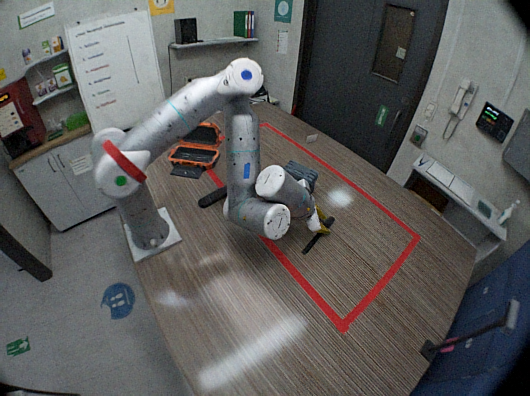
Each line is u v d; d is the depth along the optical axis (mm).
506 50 423
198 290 646
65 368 834
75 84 1168
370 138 1482
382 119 1331
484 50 533
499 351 242
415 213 894
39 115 1181
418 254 730
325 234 816
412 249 750
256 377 459
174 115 469
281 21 1525
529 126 435
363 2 1000
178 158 1135
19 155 1070
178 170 1064
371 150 1516
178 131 491
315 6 1268
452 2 533
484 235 834
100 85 1187
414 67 977
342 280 675
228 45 1892
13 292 1103
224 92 494
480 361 292
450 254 713
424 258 714
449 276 639
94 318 1156
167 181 1012
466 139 825
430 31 777
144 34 1183
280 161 1145
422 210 908
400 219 869
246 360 495
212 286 659
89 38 978
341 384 429
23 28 737
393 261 717
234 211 645
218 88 489
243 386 439
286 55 1680
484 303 505
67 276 1347
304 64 1611
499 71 513
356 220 867
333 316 585
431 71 846
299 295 642
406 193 995
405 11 1947
